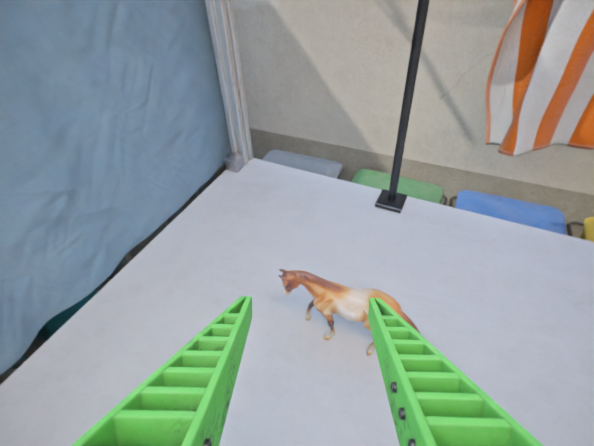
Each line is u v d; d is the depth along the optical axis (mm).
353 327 662
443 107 1562
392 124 1698
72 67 598
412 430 83
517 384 582
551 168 1541
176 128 834
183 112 841
